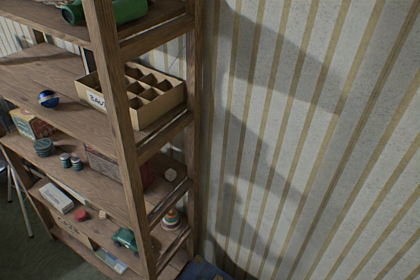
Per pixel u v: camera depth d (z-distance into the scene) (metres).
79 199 1.452
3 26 1.529
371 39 0.653
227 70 0.908
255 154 1.034
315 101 0.804
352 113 0.766
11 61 1.184
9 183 1.911
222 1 0.796
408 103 0.681
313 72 0.764
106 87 0.637
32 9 0.724
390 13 0.609
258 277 1.481
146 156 0.855
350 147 0.820
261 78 0.857
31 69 1.141
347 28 0.667
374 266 1.011
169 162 1.261
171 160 1.271
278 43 0.773
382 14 0.617
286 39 0.756
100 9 0.535
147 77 1.024
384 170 0.802
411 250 0.893
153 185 1.160
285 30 0.745
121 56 0.627
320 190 0.961
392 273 0.984
